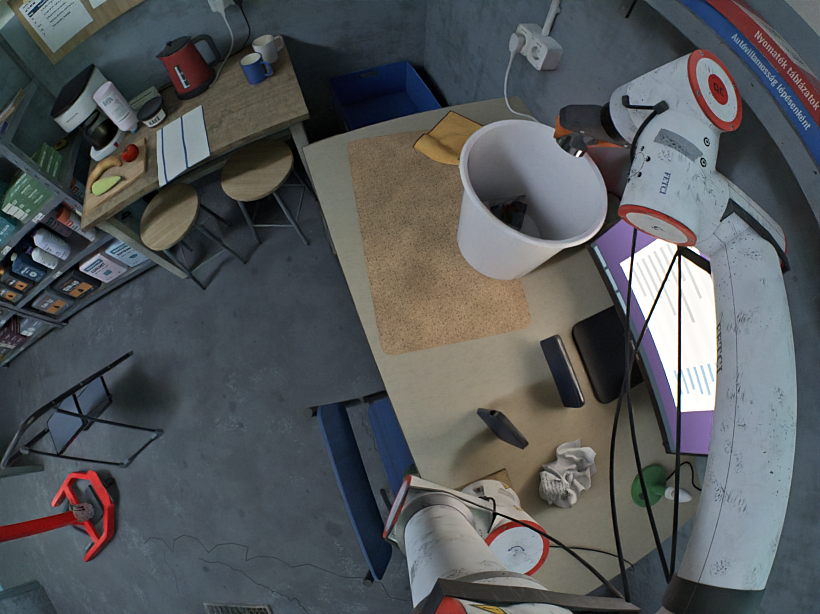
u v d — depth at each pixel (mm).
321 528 1289
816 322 277
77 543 1141
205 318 1499
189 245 1589
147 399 1398
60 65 556
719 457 153
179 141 879
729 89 162
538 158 634
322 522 1296
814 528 222
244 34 946
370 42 1225
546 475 629
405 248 776
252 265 1562
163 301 1517
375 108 1527
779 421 122
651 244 477
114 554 1162
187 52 770
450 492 482
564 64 660
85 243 1104
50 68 530
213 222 1620
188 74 841
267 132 900
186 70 822
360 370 1456
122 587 1105
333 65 1289
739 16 117
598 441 679
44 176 659
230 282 1542
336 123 1675
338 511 1311
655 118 210
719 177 193
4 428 1267
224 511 1288
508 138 597
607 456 670
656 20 350
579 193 601
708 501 144
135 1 548
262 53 906
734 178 382
